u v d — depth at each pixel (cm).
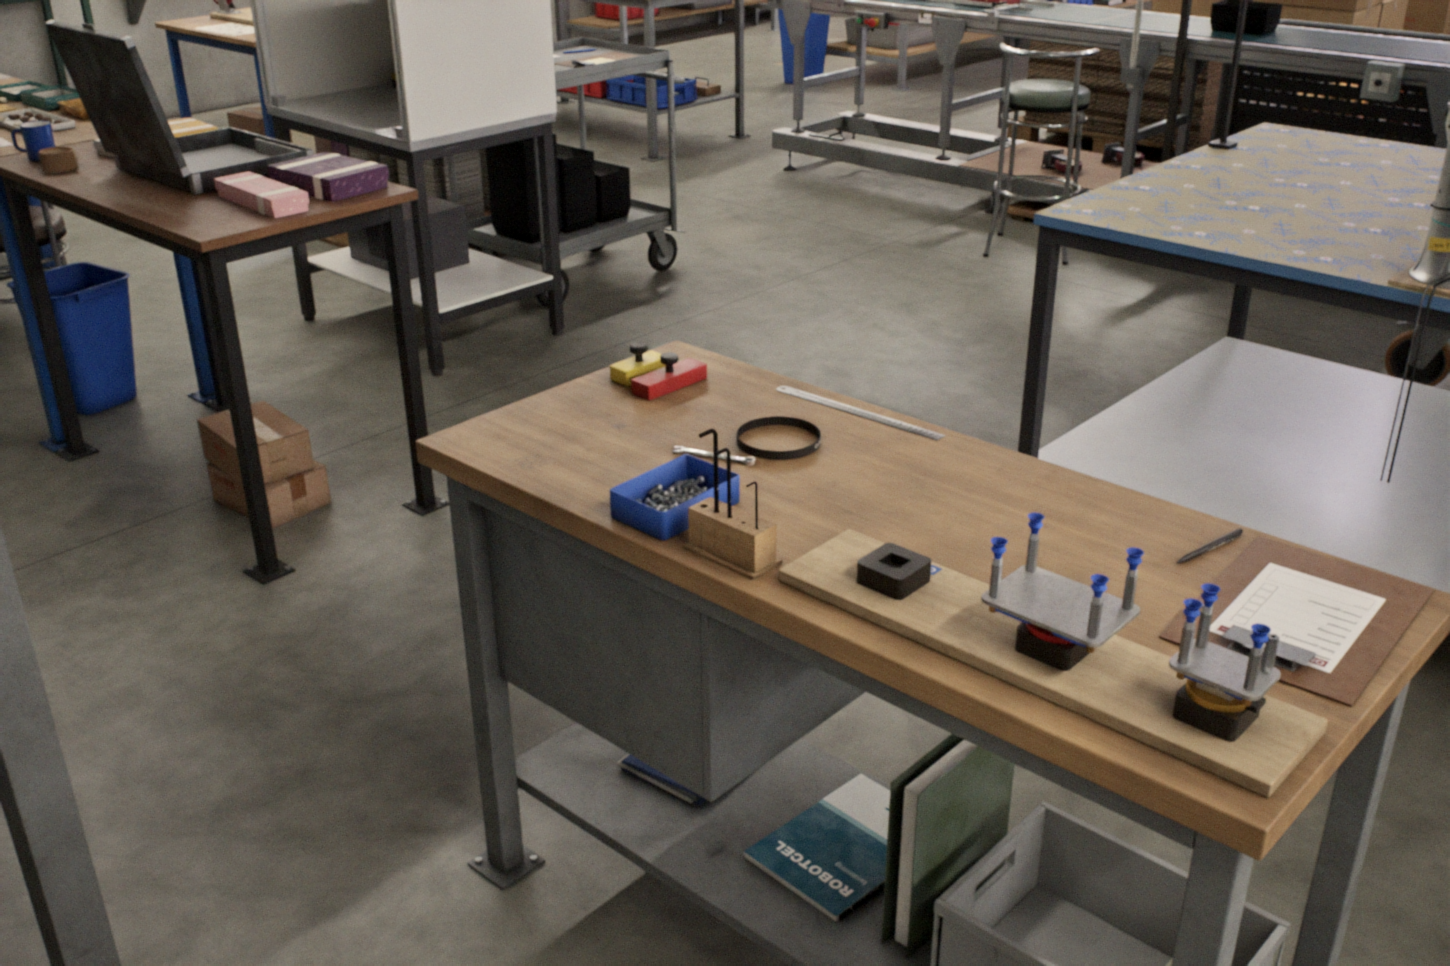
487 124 461.5
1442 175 275.5
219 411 455.3
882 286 562.3
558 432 226.0
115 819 275.9
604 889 257.3
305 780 286.3
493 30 451.9
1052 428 438.0
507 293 491.9
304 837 270.7
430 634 335.1
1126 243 319.2
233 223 329.0
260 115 705.3
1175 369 419.2
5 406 461.4
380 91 516.5
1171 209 334.6
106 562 367.7
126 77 338.1
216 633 336.3
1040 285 339.6
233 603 348.6
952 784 207.8
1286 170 366.9
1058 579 167.0
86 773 288.9
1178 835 150.2
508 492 210.5
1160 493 346.6
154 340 515.3
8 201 392.9
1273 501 342.2
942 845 211.7
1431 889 255.1
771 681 215.1
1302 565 185.1
